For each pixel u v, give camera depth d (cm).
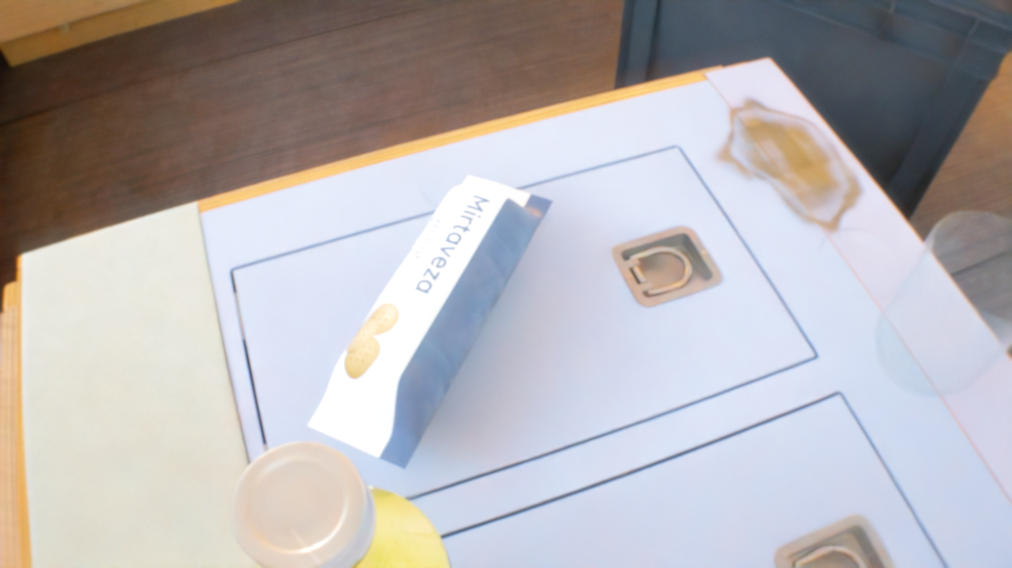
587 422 46.5
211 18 136.5
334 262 54.2
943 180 107.9
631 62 93.2
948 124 74.9
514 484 44.4
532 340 50.0
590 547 42.1
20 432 47.0
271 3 138.2
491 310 48.2
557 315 51.0
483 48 127.6
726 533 42.1
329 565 20.0
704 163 58.4
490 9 134.0
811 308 50.5
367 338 43.3
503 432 46.3
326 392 44.7
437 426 46.7
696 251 53.9
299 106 121.1
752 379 47.8
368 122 118.2
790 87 63.2
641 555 41.6
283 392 48.4
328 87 123.4
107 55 132.1
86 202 111.2
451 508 43.7
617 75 95.0
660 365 48.6
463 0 135.9
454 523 43.2
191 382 48.8
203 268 54.1
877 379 47.2
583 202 56.5
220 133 118.4
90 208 110.5
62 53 133.4
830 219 54.8
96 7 125.7
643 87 63.6
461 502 43.9
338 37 131.1
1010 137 112.9
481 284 46.2
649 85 63.7
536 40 128.5
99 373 49.3
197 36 133.6
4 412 50.6
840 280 51.7
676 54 88.6
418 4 135.7
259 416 48.4
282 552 19.9
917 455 44.0
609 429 46.2
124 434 46.7
